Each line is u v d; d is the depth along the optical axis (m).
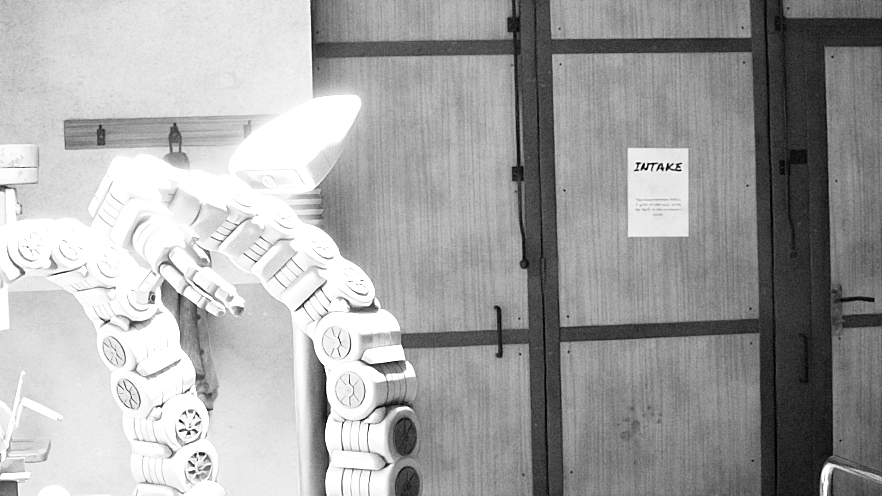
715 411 6.285
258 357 5.637
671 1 6.217
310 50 5.635
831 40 6.313
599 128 6.189
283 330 5.647
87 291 2.972
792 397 6.324
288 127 2.985
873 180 6.360
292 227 2.828
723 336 6.282
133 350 2.972
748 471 6.312
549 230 6.165
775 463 6.333
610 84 6.191
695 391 6.271
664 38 6.212
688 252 6.252
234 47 5.596
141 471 3.070
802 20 6.290
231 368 5.624
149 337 2.998
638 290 6.228
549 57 6.148
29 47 5.495
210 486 3.049
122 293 2.964
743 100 6.269
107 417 5.567
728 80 6.258
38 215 5.515
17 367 5.518
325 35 6.030
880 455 6.395
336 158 2.960
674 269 6.246
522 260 6.078
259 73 5.611
